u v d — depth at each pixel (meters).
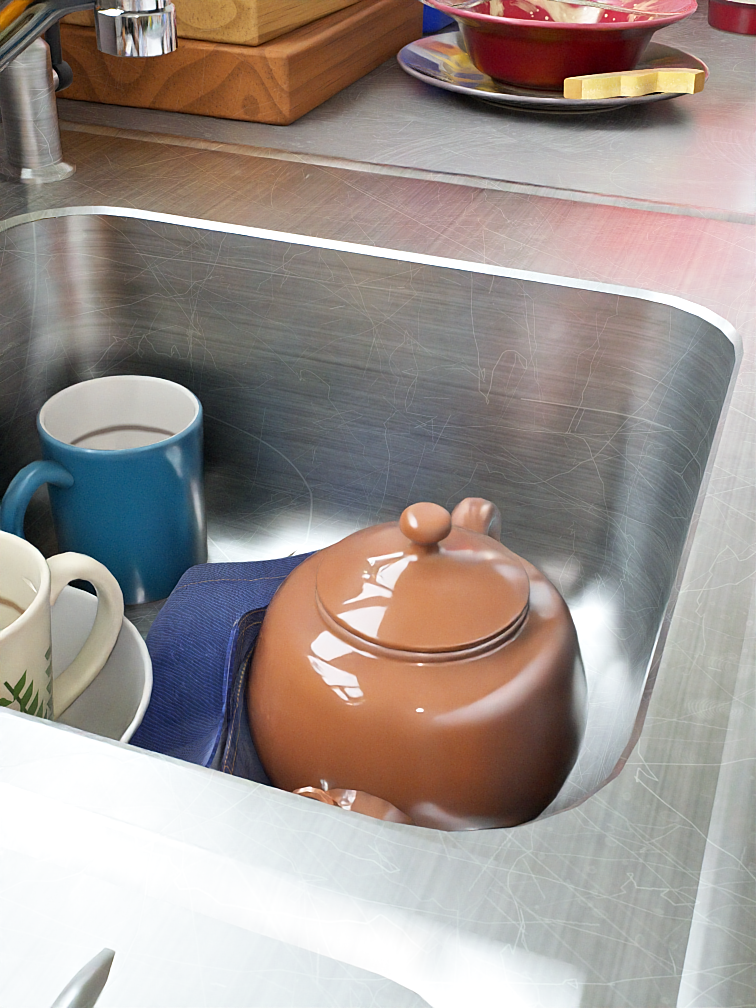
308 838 0.271
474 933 0.251
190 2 0.742
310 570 0.476
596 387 0.570
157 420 0.645
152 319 0.640
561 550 0.616
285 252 0.595
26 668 0.450
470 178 0.666
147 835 0.271
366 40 0.856
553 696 0.437
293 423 0.638
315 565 0.478
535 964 0.245
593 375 0.568
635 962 0.246
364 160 0.704
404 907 0.256
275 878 0.262
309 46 0.762
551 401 0.581
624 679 0.570
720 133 0.769
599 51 0.776
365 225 0.604
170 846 0.269
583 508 0.601
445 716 0.417
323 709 0.426
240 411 0.647
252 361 0.630
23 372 0.630
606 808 0.281
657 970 0.245
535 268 0.561
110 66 0.775
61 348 0.644
